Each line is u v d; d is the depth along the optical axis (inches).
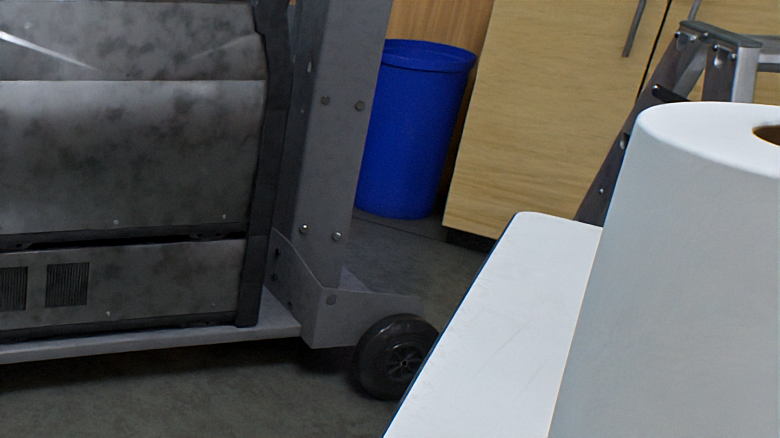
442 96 105.45
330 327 72.73
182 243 68.75
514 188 98.17
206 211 68.36
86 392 72.11
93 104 62.66
